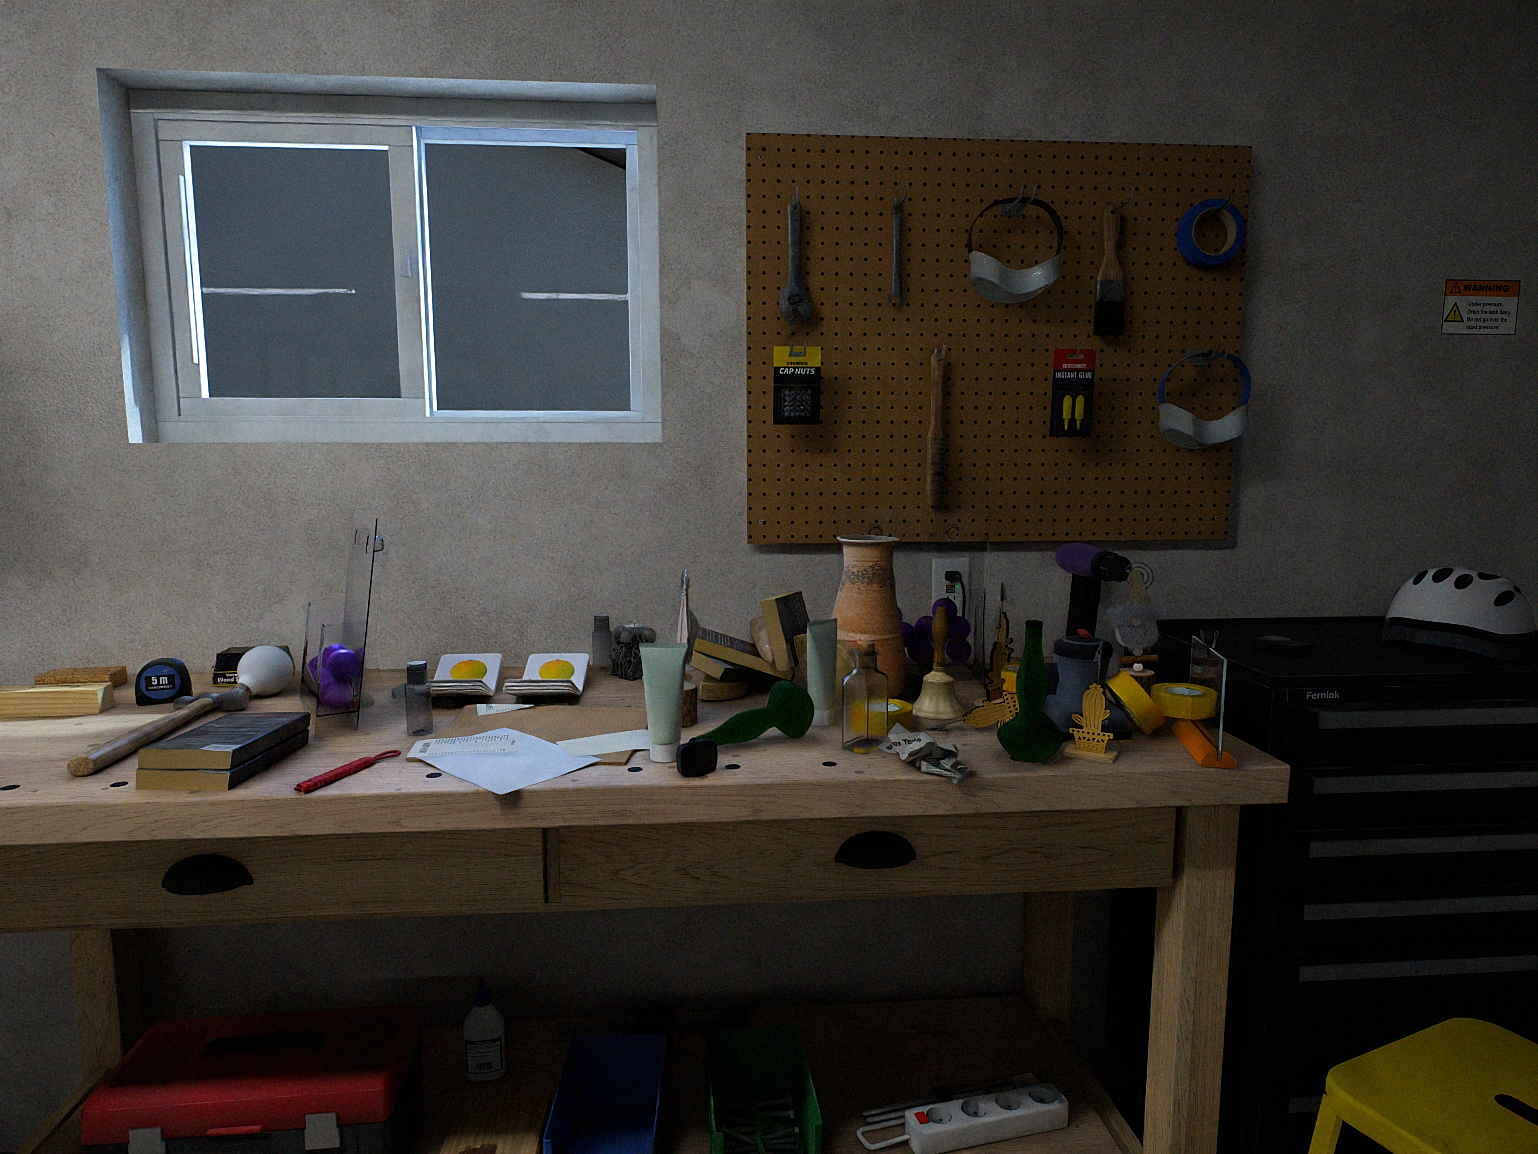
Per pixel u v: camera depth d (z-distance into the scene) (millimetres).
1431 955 1402
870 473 1720
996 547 1782
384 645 1711
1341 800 1381
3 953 1727
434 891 1175
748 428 1691
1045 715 1360
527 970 1814
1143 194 1695
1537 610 1891
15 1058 1754
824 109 1653
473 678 1557
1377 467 1824
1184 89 1700
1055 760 1207
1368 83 1726
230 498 1656
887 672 1448
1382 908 1371
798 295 1650
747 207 1641
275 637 1693
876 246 1668
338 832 1098
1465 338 1805
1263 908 1393
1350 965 1379
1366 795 1383
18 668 1664
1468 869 1413
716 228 1664
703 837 1195
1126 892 1808
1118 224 1676
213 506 1655
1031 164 1672
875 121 1663
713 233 1665
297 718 1246
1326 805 1380
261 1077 1331
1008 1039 1708
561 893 1189
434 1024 1756
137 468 1637
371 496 1675
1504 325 1806
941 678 1405
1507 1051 1025
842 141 1640
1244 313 1763
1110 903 1897
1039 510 1755
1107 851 1243
